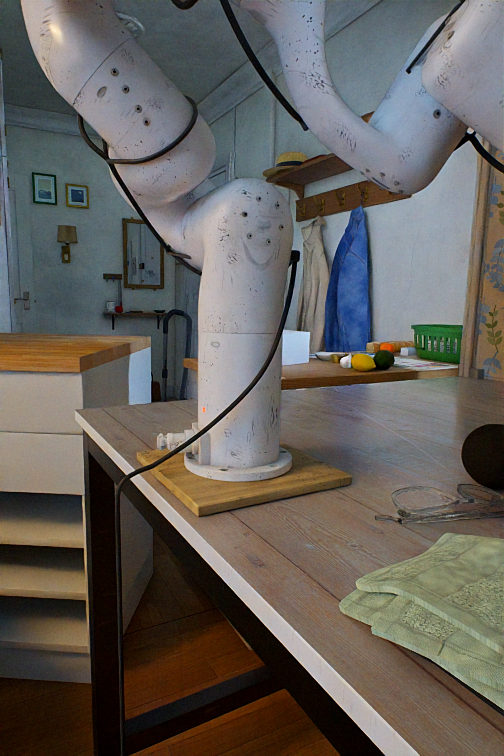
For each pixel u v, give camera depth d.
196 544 0.447
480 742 0.238
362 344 2.549
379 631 0.287
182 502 0.507
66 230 4.506
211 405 0.547
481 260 1.340
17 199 4.144
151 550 1.955
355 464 0.635
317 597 0.351
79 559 1.518
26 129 4.418
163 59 3.373
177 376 5.342
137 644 1.586
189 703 1.081
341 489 0.551
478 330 1.371
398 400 1.045
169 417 0.858
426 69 0.355
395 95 0.410
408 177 0.418
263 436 0.551
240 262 0.509
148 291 5.135
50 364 1.214
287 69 0.406
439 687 0.272
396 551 0.417
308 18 0.371
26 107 4.281
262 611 0.350
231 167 3.950
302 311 3.050
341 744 0.298
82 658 1.411
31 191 4.510
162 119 0.462
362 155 0.416
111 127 0.466
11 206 4.143
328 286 2.613
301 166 2.694
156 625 1.682
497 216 1.305
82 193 4.694
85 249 4.795
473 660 0.257
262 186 0.503
